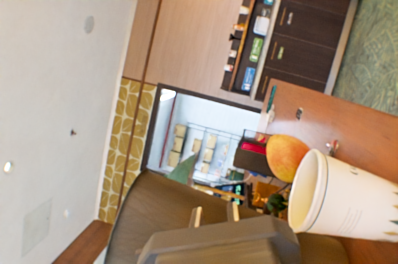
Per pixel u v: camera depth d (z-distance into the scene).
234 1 3.944
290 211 0.349
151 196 0.365
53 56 2.659
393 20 2.332
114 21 3.695
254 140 1.181
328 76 3.443
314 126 0.729
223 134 8.180
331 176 0.286
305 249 0.377
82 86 3.357
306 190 0.361
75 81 3.174
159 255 0.209
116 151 4.548
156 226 0.343
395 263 0.292
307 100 0.866
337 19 3.310
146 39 4.180
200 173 8.465
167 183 0.400
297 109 0.934
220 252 0.200
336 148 0.536
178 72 4.214
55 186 3.308
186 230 0.229
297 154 0.611
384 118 0.397
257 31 3.772
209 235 0.217
